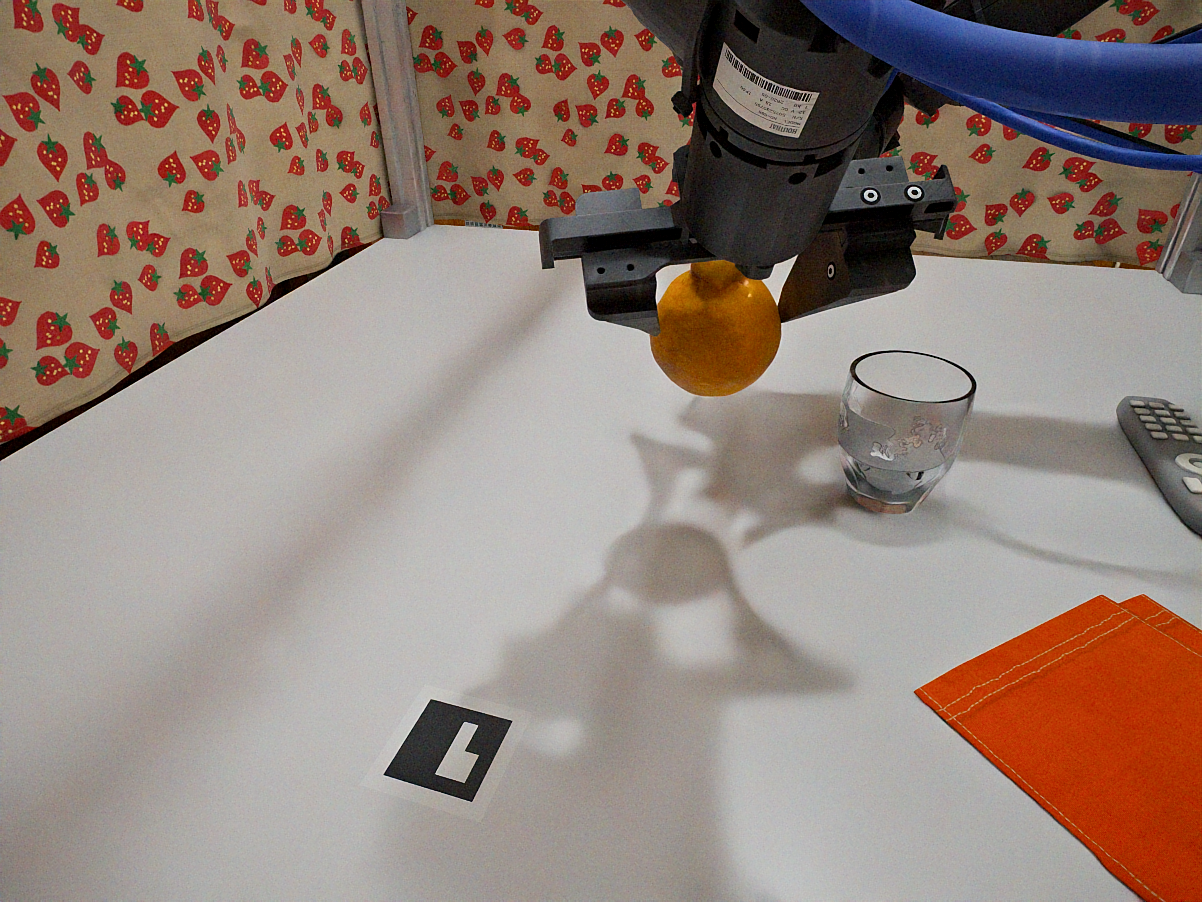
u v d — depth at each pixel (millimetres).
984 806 316
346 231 979
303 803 321
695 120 256
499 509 498
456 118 1026
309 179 877
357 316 789
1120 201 875
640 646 394
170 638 403
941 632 400
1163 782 320
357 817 315
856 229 315
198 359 703
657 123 946
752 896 286
